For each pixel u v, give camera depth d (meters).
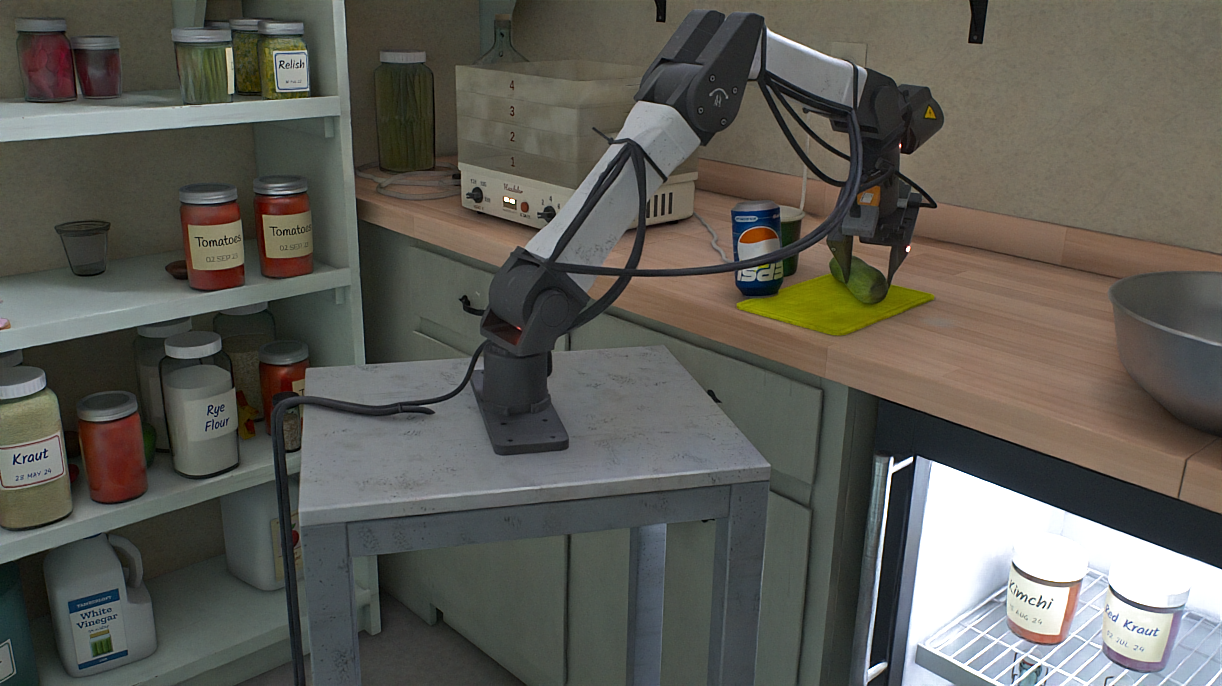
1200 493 0.954
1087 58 1.516
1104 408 1.067
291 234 1.845
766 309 1.345
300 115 1.773
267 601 2.099
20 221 1.855
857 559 1.377
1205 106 1.417
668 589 1.559
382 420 1.047
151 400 1.920
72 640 1.835
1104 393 1.106
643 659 1.372
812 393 1.282
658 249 1.640
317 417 1.051
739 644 1.027
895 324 1.311
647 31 2.137
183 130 2.004
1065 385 1.126
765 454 1.360
